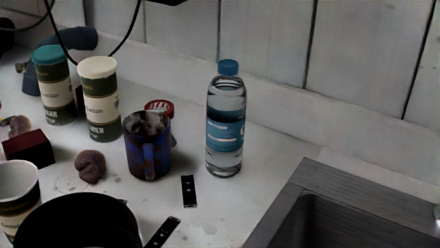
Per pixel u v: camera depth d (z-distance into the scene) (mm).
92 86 738
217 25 833
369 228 679
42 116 877
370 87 725
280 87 800
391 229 656
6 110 893
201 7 830
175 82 935
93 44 975
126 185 711
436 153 693
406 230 641
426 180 727
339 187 715
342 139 782
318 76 769
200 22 848
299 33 748
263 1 754
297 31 748
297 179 731
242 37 815
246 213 665
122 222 580
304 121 808
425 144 696
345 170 757
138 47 942
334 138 790
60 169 739
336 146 796
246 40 814
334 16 698
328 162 775
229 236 626
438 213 650
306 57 766
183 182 719
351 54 715
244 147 807
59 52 791
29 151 706
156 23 909
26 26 1130
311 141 821
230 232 632
